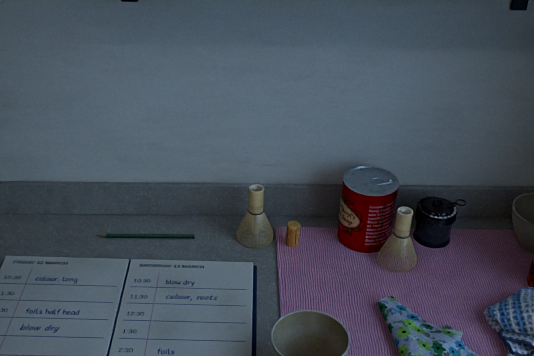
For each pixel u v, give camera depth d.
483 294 1.142
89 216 1.279
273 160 1.253
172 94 1.181
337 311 1.099
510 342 1.041
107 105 1.187
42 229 1.244
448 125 1.230
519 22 1.138
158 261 1.166
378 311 1.103
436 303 1.121
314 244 1.230
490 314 1.073
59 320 1.051
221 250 1.215
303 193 1.274
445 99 1.204
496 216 1.315
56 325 1.043
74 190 1.254
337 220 1.295
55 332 1.031
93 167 1.248
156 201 1.272
